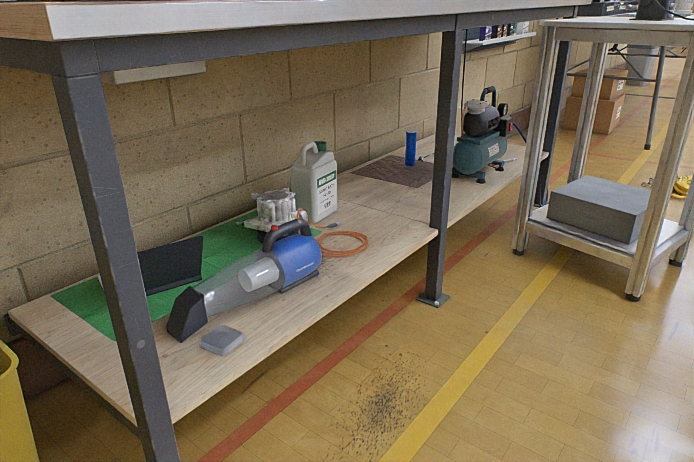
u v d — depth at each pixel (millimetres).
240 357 942
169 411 794
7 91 1016
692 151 2984
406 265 1765
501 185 1778
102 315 1073
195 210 1462
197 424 1117
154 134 1299
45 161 1105
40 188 1111
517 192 2404
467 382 1226
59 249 1180
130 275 676
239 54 732
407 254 1333
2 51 633
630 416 1122
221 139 1472
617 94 3419
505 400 1171
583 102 1819
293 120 1690
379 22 976
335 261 1280
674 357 1301
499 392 1195
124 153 1246
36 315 1078
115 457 1040
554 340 1372
